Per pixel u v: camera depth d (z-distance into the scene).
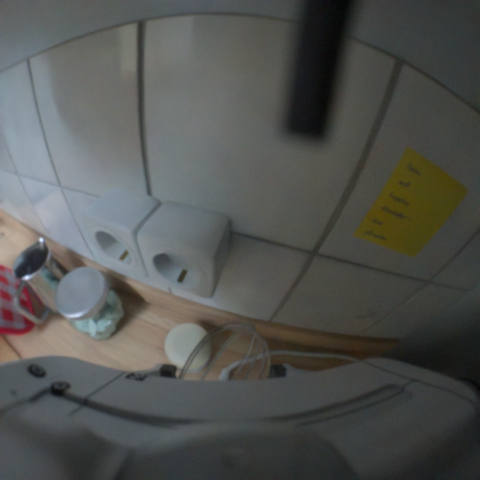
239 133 0.108
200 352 0.202
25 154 0.155
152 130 0.116
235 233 0.165
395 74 0.065
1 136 0.143
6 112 0.117
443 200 0.094
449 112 0.062
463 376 0.402
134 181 0.148
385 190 0.106
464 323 0.201
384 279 0.157
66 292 0.191
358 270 0.157
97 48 0.079
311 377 0.077
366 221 0.123
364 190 0.111
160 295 0.262
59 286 0.193
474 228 0.096
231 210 0.146
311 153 0.106
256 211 0.142
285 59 0.076
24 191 0.209
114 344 0.230
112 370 0.070
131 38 0.076
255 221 0.148
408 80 0.062
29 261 0.208
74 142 0.132
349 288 0.175
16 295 0.150
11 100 0.106
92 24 0.074
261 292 0.208
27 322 0.184
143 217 0.136
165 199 0.153
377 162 0.097
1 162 0.179
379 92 0.073
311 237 0.146
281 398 0.060
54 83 0.096
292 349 0.272
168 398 0.056
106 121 0.116
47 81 0.094
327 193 0.120
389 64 0.062
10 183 0.209
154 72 0.090
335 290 0.181
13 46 0.076
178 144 0.120
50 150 0.143
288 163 0.114
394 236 0.125
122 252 0.165
